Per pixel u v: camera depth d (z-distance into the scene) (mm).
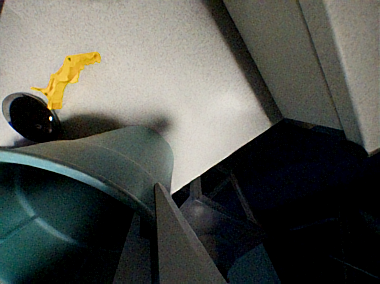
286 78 138
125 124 208
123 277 57
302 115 156
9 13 154
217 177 1210
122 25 157
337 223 1457
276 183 1232
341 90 97
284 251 1695
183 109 197
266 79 171
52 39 163
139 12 152
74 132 215
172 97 190
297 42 102
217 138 216
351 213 1388
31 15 154
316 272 1459
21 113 181
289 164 1142
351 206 1345
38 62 174
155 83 183
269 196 1301
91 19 155
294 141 1051
